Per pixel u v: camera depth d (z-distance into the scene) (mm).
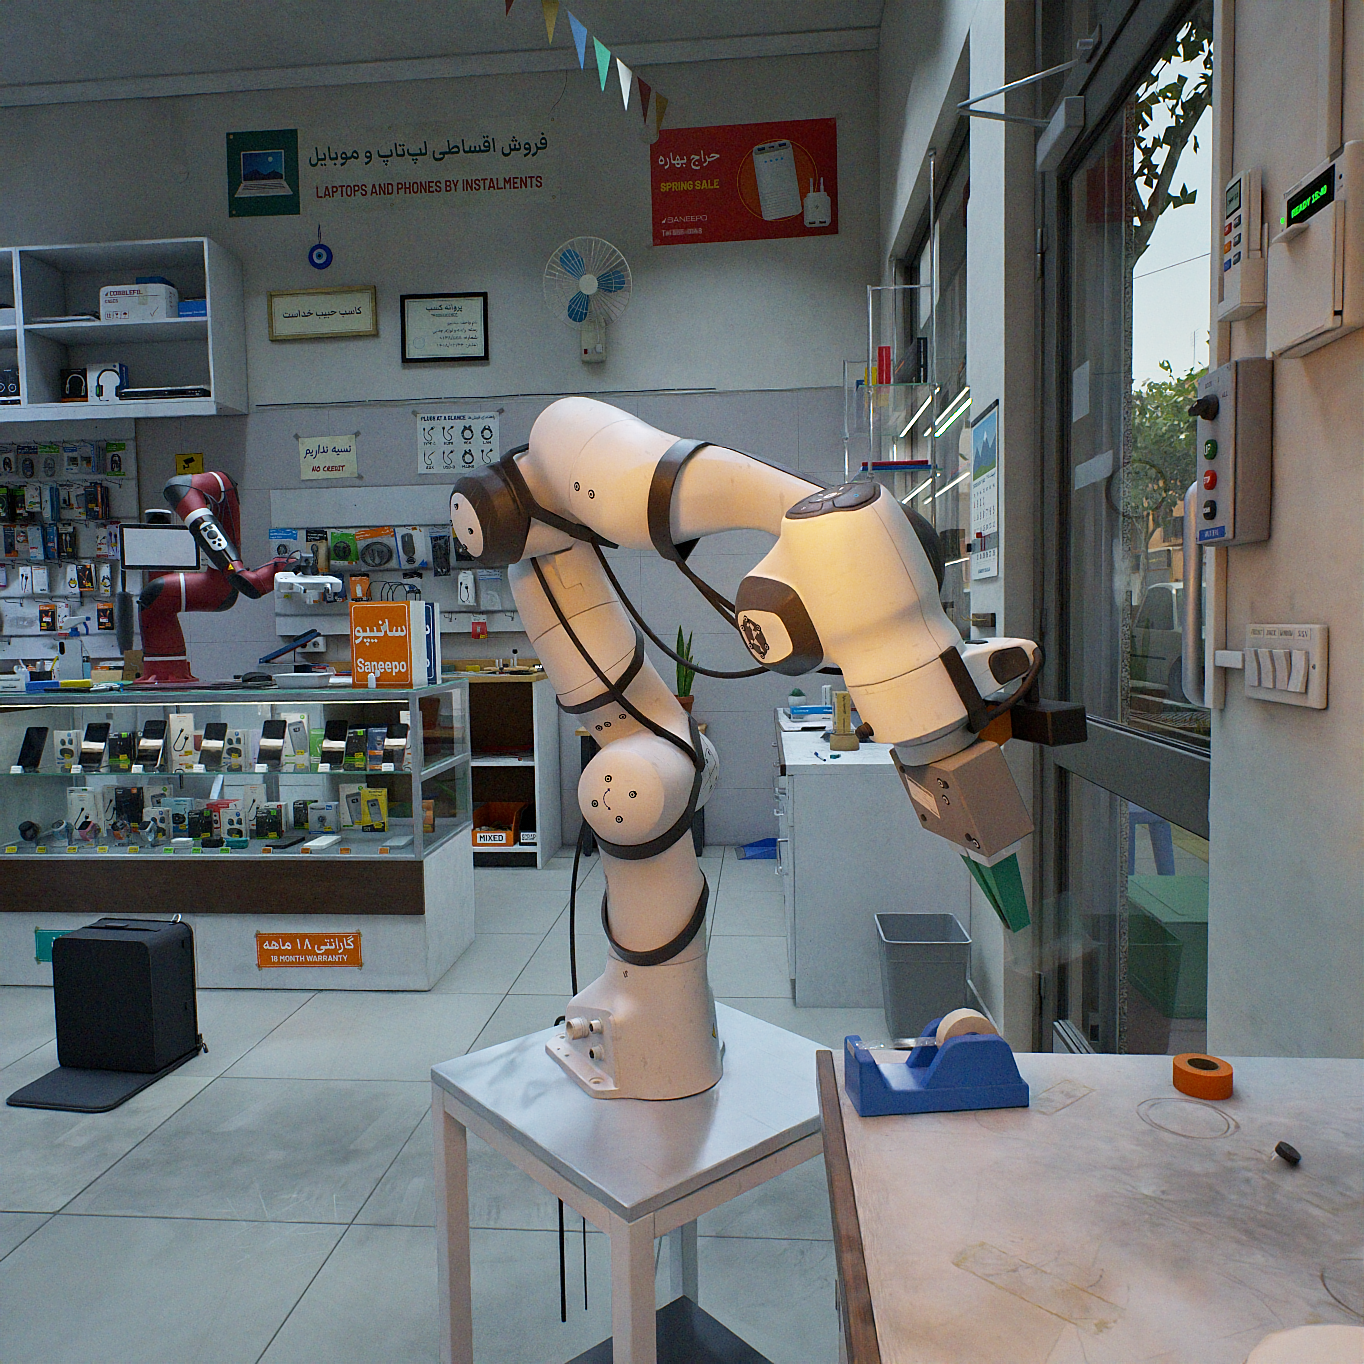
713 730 5112
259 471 5231
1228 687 1291
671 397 5028
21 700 3214
